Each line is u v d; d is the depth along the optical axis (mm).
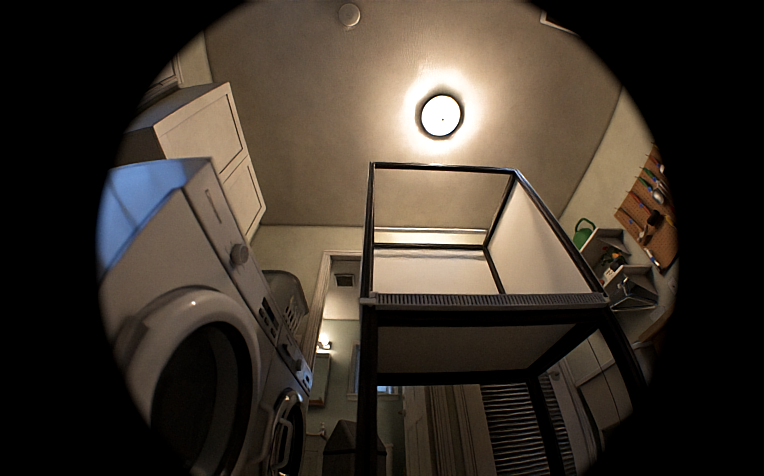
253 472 703
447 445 1305
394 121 1853
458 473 1215
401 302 767
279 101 1722
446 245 1935
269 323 887
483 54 1524
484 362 1171
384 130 1901
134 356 308
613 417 1159
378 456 1765
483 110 1790
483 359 1144
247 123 1820
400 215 2478
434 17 1378
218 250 581
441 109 1708
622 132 1671
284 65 1556
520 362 1195
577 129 1857
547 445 1019
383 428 2878
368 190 1251
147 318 361
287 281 1260
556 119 1812
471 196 2332
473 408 1453
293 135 1908
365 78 1639
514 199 1543
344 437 1763
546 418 1099
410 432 1914
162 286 410
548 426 1073
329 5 1318
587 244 1850
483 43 1475
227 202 619
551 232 1190
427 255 1894
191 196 476
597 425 1271
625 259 1723
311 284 2046
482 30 1419
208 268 549
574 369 1616
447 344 1018
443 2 1312
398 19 1389
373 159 2067
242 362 657
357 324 3824
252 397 668
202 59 1412
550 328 950
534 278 1328
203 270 531
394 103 1761
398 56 1544
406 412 2103
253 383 678
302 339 1718
